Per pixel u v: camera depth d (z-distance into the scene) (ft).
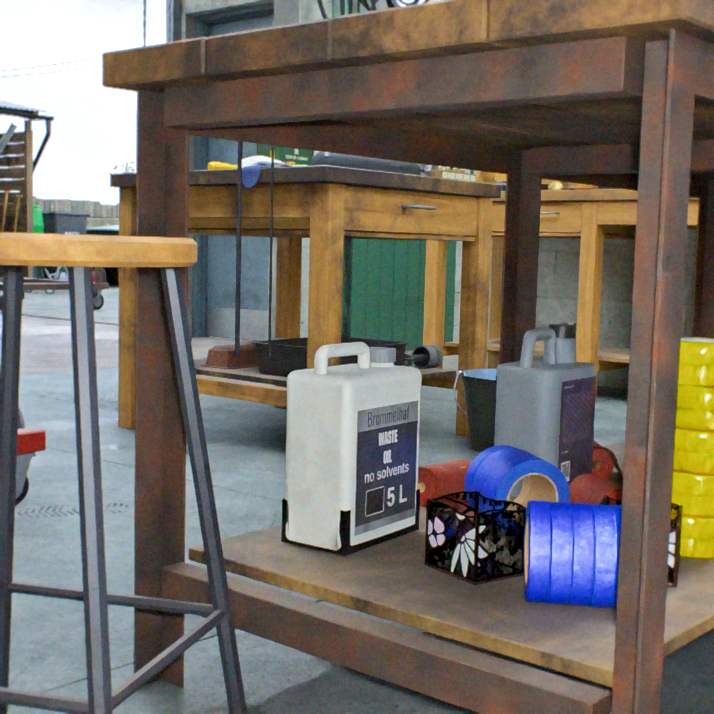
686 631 4.076
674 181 3.291
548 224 15.245
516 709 3.723
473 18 3.498
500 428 6.230
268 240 23.134
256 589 4.618
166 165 4.909
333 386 4.870
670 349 3.369
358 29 3.802
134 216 11.870
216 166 11.224
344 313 21.136
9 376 4.150
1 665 4.447
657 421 3.343
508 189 7.026
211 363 11.871
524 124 5.701
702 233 9.324
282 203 10.456
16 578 6.649
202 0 23.157
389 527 5.178
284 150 13.268
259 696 4.998
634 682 3.579
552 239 17.619
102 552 3.262
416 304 22.347
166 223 4.933
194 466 4.018
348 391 4.844
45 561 7.018
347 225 10.292
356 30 3.808
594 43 3.388
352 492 4.909
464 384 11.268
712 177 9.069
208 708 4.854
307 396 4.960
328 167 9.910
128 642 5.631
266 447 11.214
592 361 14.980
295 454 5.021
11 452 4.231
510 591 4.481
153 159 4.867
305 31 3.969
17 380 4.174
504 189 15.753
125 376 12.076
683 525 5.006
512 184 7.056
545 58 3.501
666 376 3.364
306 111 4.172
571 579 4.159
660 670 3.517
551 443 6.092
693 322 9.340
